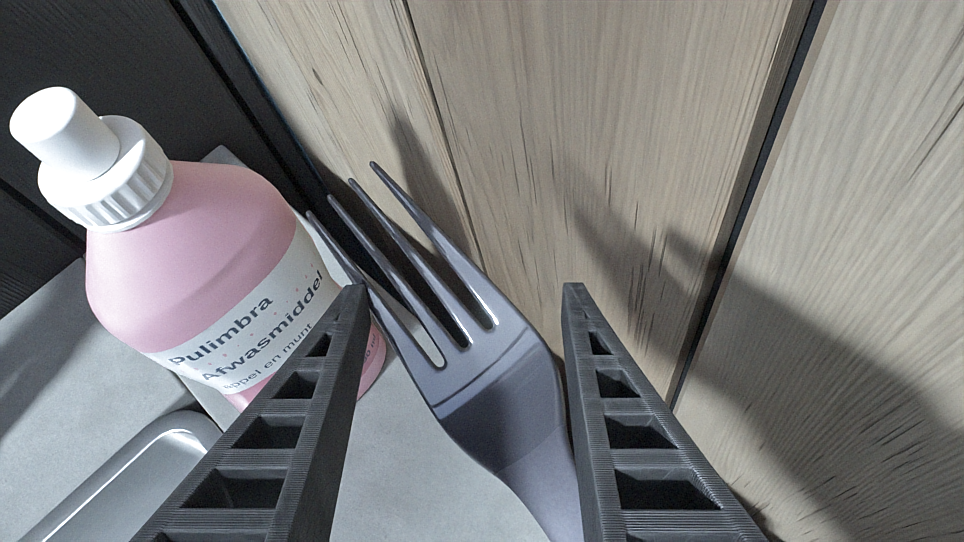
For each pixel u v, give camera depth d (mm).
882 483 224
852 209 144
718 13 133
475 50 216
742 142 158
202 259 221
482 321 511
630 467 92
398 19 244
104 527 381
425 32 233
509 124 236
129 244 207
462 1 201
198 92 442
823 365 198
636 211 214
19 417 389
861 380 189
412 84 276
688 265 215
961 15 100
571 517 110
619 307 284
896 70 114
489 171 282
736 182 174
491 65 215
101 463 368
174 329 230
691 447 95
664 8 143
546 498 113
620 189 212
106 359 400
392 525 328
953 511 203
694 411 308
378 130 356
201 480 92
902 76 114
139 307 220
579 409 105
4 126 367
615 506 87
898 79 115
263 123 497
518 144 243
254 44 417
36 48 356
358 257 685
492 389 136
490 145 262
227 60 443
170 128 442
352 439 352
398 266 607
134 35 390
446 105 265
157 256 212
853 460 227
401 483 337
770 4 123
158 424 372
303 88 407
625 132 187
